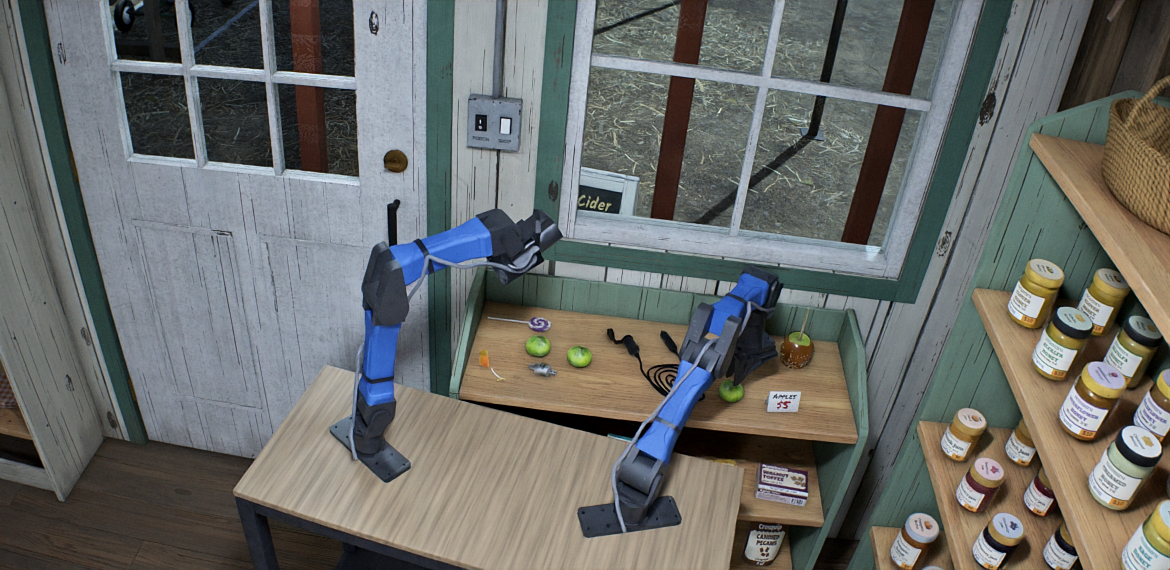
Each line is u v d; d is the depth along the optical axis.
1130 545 1.002
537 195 2.071
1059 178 1.263
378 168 2.085
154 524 2.465
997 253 1.508
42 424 2.340
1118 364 1.319
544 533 1.654
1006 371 1.376
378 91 1.971
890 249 2.105
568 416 2.352
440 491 1.715
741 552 2.383
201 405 2.606
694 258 2.135
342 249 2.222
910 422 2.389
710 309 1.700
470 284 2.238
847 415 2.004
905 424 2.394
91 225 2.252
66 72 1.992
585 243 2.139
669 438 1.646
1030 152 1.392
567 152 2.021
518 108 1.923
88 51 1.956
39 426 2.324
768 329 2.227
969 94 1.835
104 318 2.416
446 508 1.681
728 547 1.662
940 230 2.033
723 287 2.182
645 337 2.181
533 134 1.989
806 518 2.119
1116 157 1.177
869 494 2.564
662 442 1.643
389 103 1.987
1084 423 1.197
